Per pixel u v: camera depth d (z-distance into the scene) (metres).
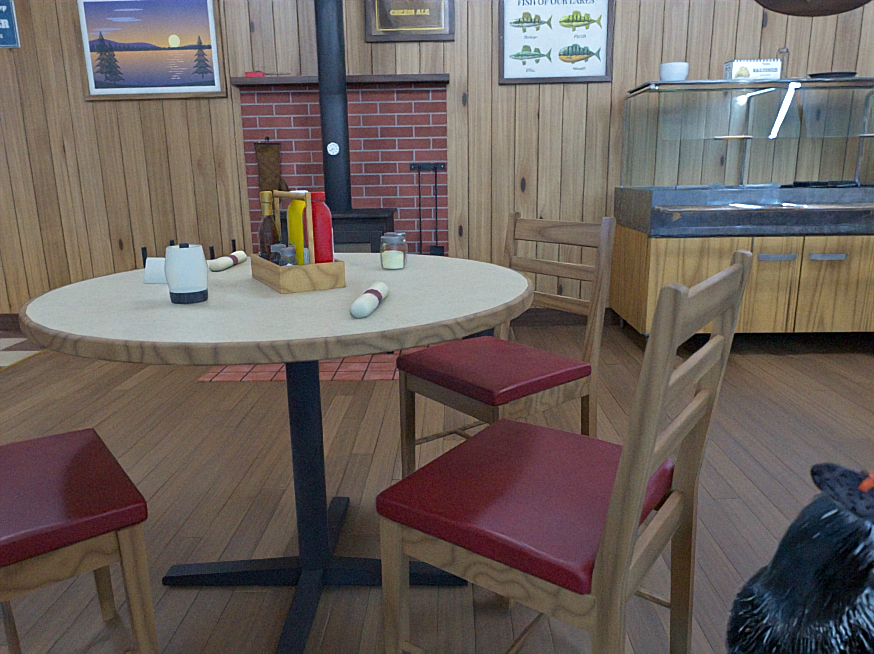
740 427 2.503
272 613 1.487
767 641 0.838
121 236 4.079
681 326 0.773
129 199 4.025
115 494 1.104
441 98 3.819
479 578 1.003
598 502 1.051
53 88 3.880
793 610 0.820
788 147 3.876
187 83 3.844
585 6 3.704
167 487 2.093
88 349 0.966
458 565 1.024
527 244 4.041
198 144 3.939
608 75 3.776
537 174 3.943
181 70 3.828
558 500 1.055
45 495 1.095
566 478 1.128
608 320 4.136
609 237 1.789
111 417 2.704
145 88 3.855
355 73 3.827
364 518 1.888
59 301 1.249
